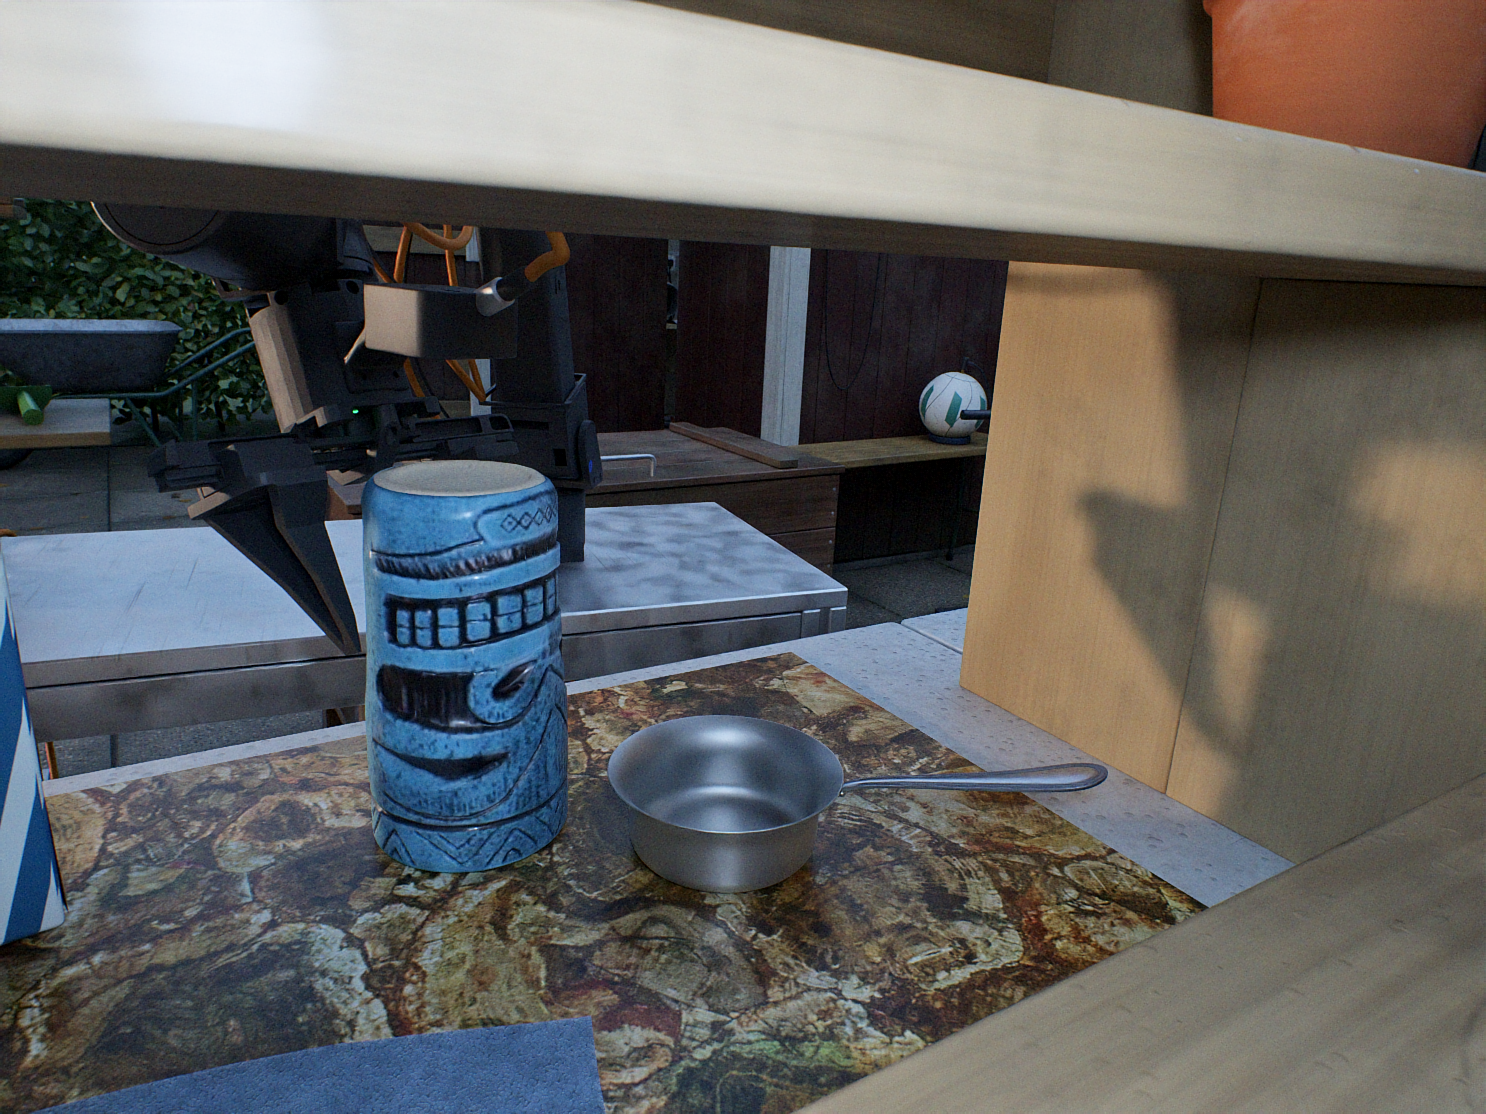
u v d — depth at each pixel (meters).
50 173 0.105
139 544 0.820
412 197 0.117
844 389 3.106
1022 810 0.479
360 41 0.081
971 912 0.400
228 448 0.374
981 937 0.386
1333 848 0.235
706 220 0.138
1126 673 0.518
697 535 0.933
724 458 1.961
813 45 0.103
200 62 0.075
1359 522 0.411
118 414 5.553
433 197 0.114
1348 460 0.412
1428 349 0.382
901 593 3.172
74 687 0.601
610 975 0.355
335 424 0.407
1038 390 0.548
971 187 0.118
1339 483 0.416
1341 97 0.266
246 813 0.443
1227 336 0.451
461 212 0.156
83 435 1.282
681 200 0.101
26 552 0.785
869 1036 0.333
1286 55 0.271
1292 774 0.447
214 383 4.919
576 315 3.200
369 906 0.385
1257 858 0.455
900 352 3.245
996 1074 0.163
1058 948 0.381
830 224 0.131
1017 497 0.569
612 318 3.321
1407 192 0.169
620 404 3.433
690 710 0.568
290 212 0.205
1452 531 0.382
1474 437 0.372
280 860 0.411
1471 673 0.382
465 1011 0.335
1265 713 0.455
